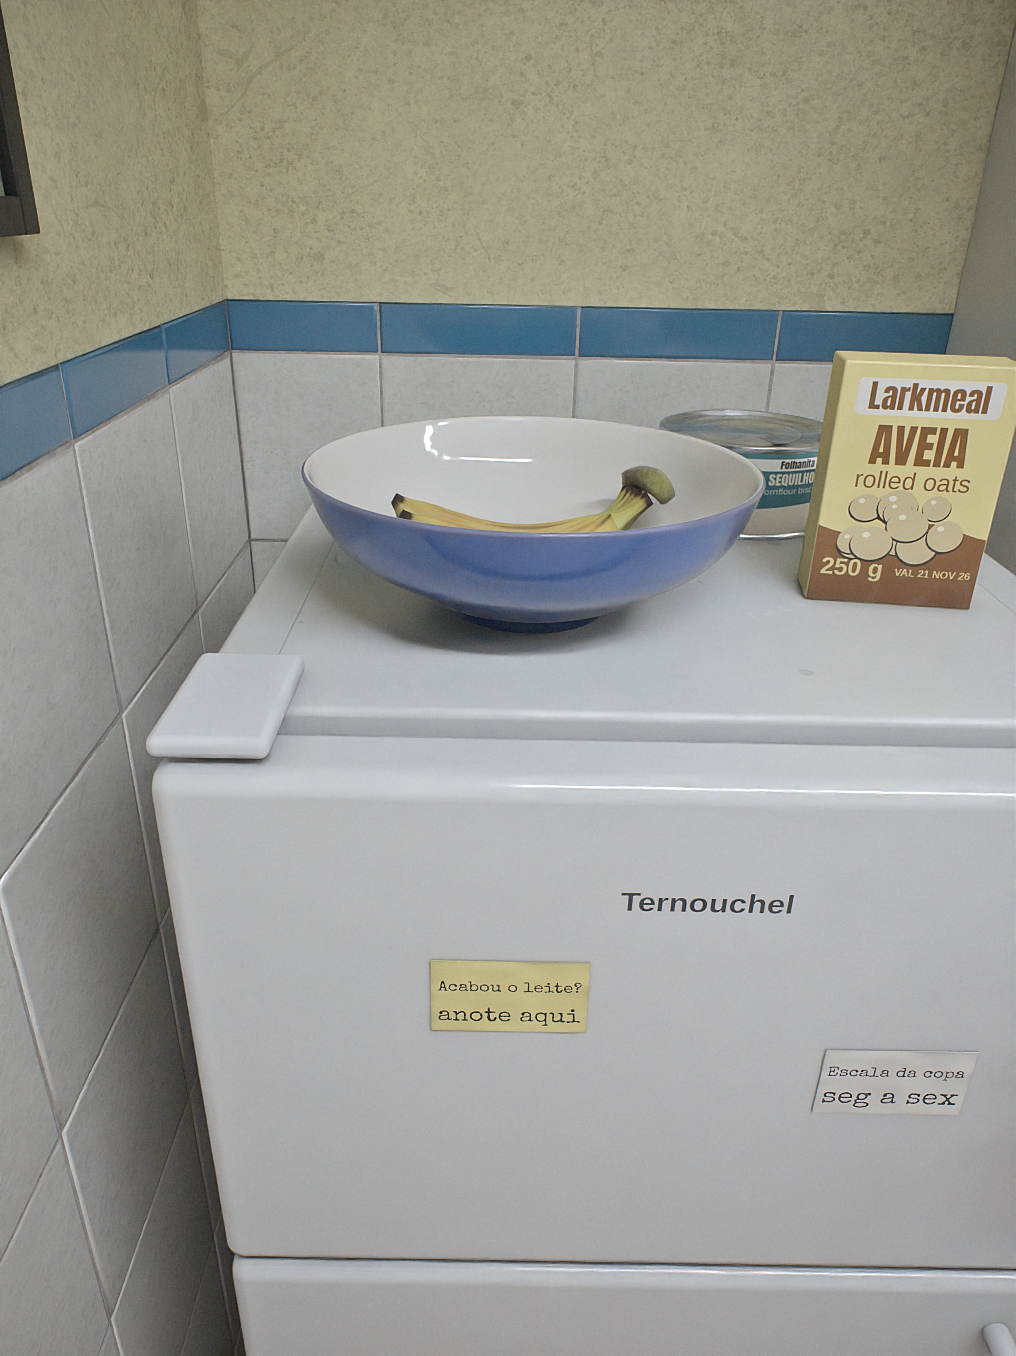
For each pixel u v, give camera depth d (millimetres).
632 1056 550
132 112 718
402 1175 596
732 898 500
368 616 639
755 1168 591
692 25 864
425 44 872
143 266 745
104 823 691
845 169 914
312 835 484
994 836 482
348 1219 615
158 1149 817
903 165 912
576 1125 575
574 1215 612
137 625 747
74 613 637
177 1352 877
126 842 734
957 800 474
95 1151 686
